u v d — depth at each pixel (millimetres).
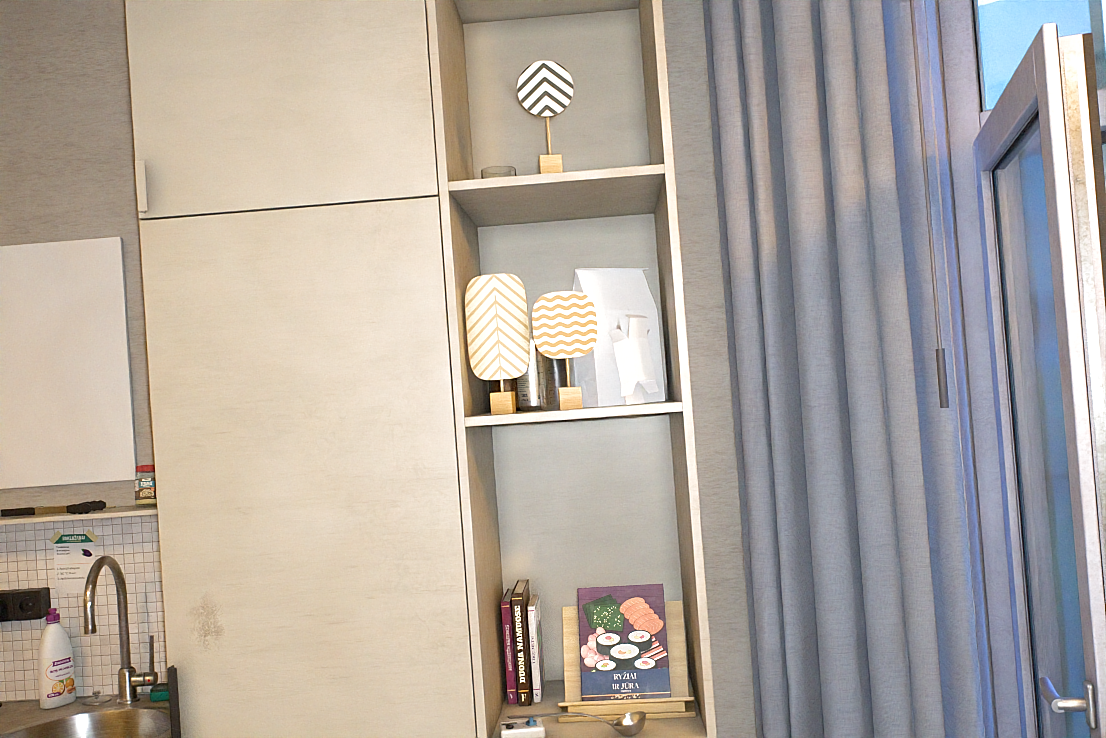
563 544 2573
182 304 2139
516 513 2580
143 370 2751
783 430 2417
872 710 2336
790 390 2492
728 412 2681
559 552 2574
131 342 2754
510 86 2601
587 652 2308
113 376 2734
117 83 2769
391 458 2113
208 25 2147
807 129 2358
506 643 2397
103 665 2734
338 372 2122
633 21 2590
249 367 2130
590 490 2573
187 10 2150
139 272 2757
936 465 2263
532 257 2590
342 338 2123
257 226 2135
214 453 2130
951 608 2247
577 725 2207
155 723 2547
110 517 2565
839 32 2322
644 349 2212
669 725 2164
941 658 2330
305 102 2135
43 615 2703
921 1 2264
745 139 2546
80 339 2740
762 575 2446
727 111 2476
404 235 2121
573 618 2358
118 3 2773
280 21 2141
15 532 2752
